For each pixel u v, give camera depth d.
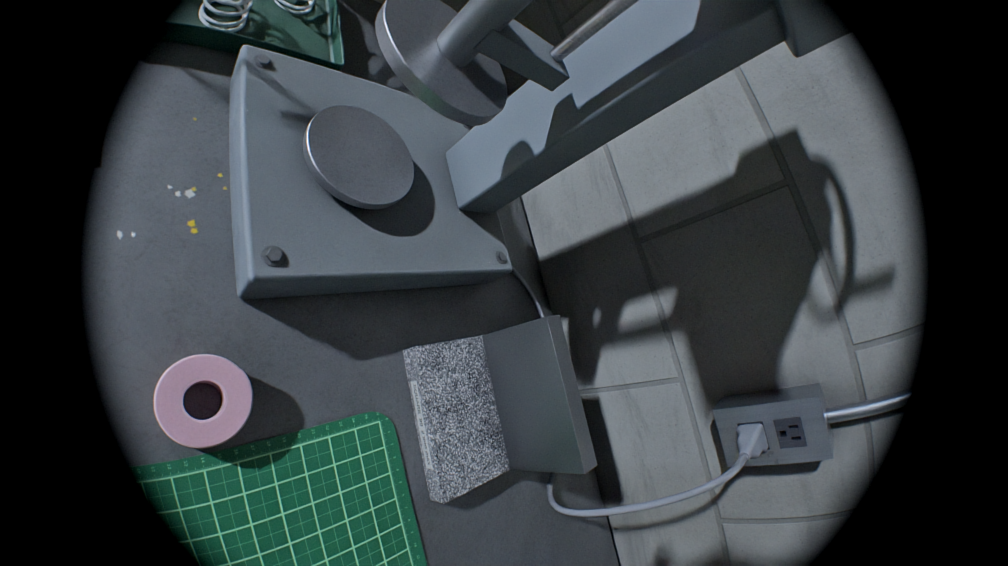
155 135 0.283
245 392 0.264
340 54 0.431
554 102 0.339
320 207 0.320
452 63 0.249
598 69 0.306
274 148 0.304
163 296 0.261
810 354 0.384
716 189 0.453
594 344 0.581
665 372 0.504
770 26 0.233
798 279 0.392
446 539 0.360
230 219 0.315
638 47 0.281
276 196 0.294
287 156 0.311
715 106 0.447
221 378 0.255
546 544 0.446
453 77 0.244
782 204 0.401
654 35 0.271
